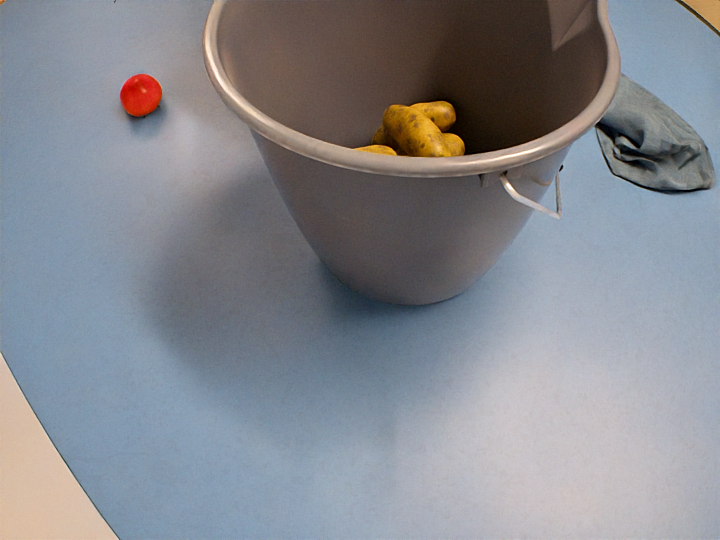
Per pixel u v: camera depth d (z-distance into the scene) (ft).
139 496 1.662
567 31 1.526
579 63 1.452
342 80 1.986
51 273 2.087
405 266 1.551
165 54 2.682
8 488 1.076
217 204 2.195
